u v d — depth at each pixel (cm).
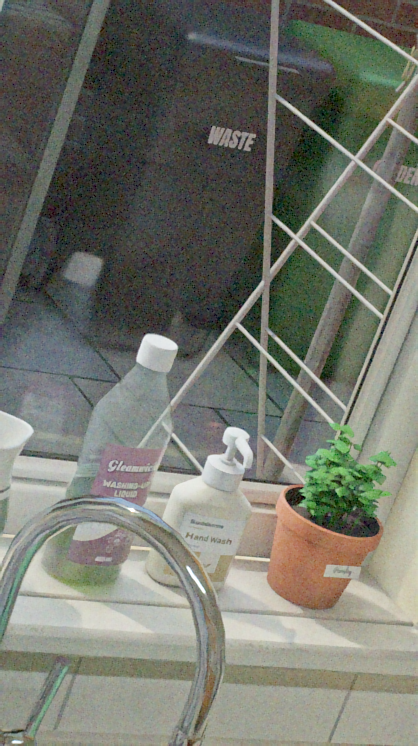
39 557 197.1
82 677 196.1
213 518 198.4
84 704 197.7
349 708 211.7
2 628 177.9
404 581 213.7
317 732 211.4
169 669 199.9
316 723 210.8
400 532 215.2
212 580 201.5
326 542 201.8
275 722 208.5
